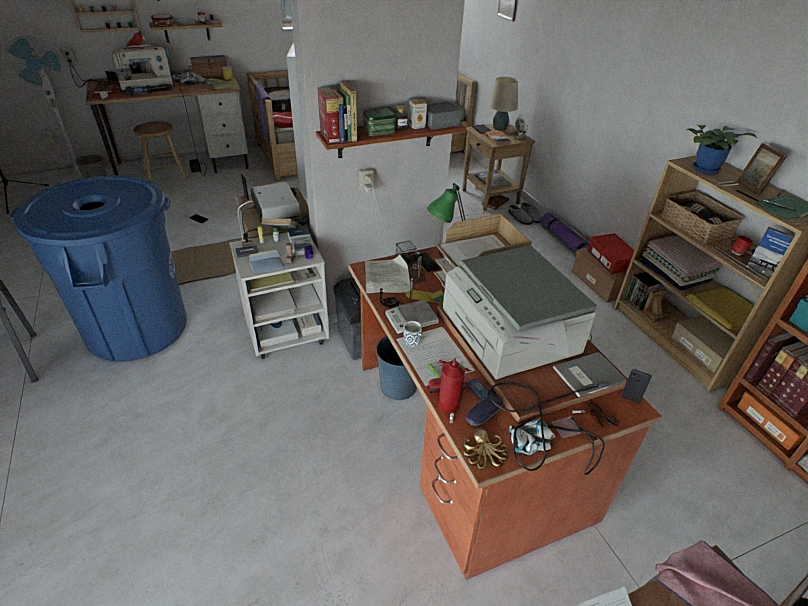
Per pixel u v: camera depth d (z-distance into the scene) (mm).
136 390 2919
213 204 4549
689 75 3043
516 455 1782
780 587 2204
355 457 2625
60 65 4244
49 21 4334
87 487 2460
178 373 3025
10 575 2152
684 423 2853
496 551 2124
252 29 4919
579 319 1976
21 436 2667
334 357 3161
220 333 3294
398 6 2435
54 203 2764
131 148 5121
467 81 5181
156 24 4483
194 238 4125
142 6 4507
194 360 3108
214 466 2563
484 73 4963
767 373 2650
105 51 4592
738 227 2968
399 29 2497
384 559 2240
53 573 2162
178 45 4771
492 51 4768
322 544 2282
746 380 2753
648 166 3447
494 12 4616
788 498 2524
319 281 2912
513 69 4542
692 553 1537
